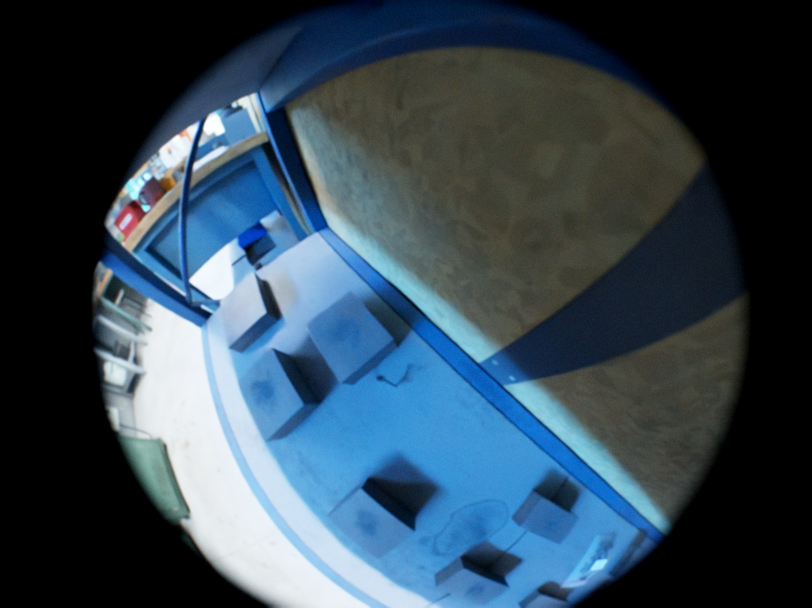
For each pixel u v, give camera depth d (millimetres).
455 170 102
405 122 93
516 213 95
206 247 405
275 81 72
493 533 156
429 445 231
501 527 161
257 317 272
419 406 259
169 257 282
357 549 137
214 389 231
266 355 232
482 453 225
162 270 259
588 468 193
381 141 122
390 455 222
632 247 52
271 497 160
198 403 591
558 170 59
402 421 247
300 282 359
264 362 227
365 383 271
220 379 243
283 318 317
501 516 171
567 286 98
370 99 89
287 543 335
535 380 194
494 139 70
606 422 124
